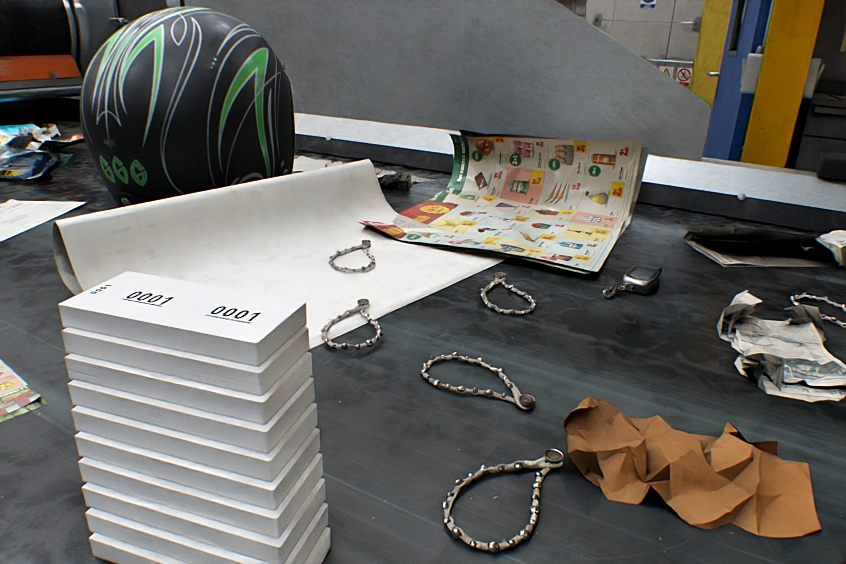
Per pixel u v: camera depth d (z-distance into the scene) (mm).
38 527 291
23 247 665
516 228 788
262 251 656
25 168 948
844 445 377
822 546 297
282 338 263
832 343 515
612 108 973
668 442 357
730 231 702
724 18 5520
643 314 558
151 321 256
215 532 254
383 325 517
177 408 256
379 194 817
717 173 917
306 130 1283
